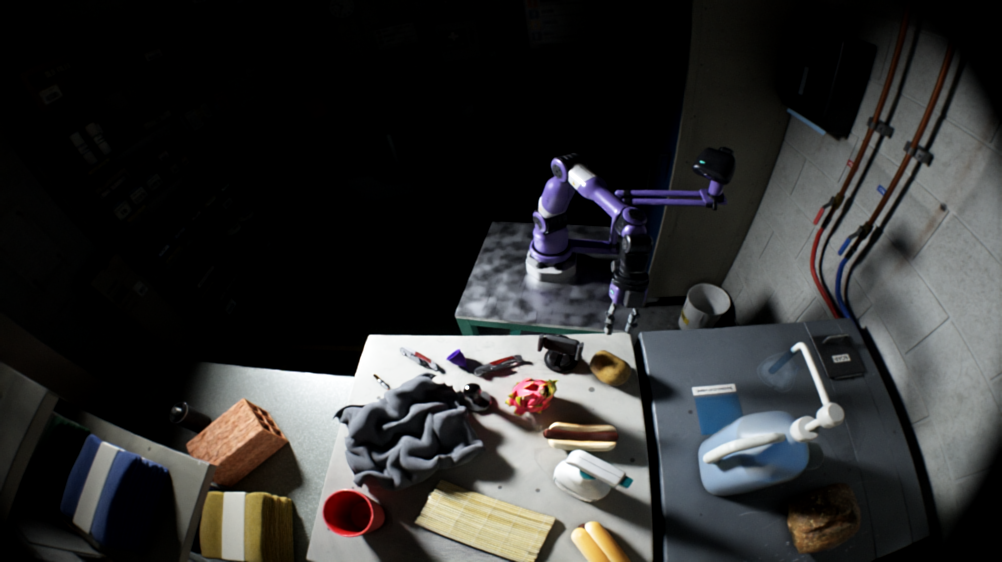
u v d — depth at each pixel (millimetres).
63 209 1306
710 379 732
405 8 2536
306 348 2206
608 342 859
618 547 490
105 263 1441
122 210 1472
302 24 2627
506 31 2684
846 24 541
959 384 377
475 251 2639
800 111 824
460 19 2618
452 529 587
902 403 551
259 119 3033
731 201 1358
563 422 733
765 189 1278
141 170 1669
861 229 687
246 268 2700
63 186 1239
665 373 769
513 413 767
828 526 373
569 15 2482
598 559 476
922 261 519
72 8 932
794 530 416
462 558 547
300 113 3477
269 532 589
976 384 327
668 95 1181
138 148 1800
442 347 927
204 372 1067
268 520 611
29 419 209
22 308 1072
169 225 1925
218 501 624
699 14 782
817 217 862
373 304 2409
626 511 567
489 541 561
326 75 3108
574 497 609
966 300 382
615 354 831
